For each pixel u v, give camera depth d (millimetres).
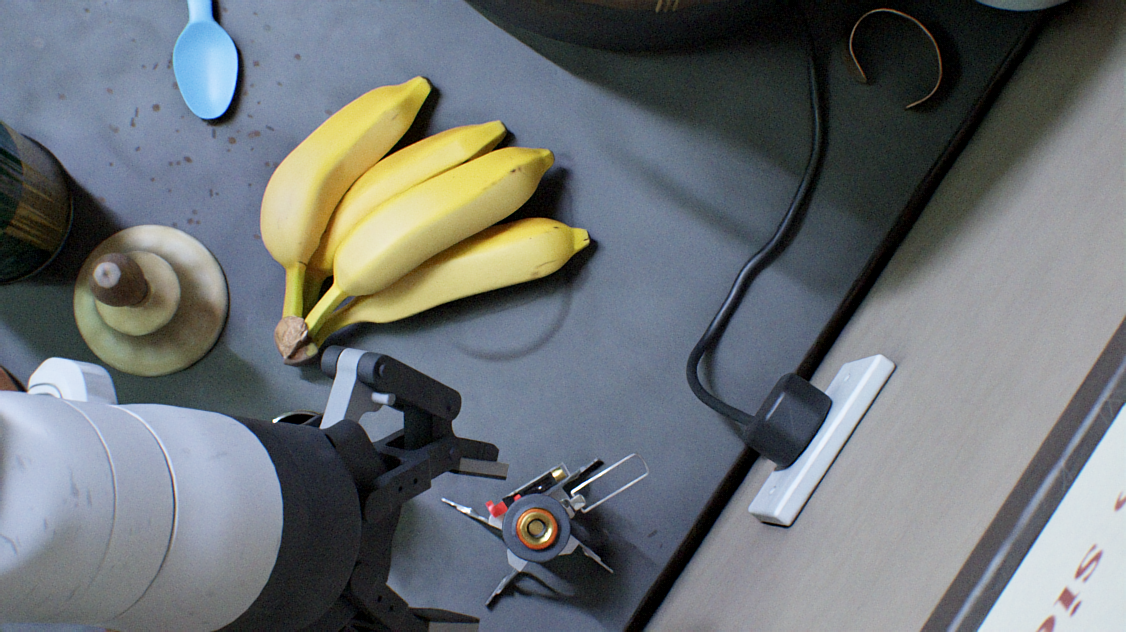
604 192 1185
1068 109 953
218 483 680
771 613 846
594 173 1185
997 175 1026
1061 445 480
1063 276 733
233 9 1181
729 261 1186
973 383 761
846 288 1188
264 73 1180
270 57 1181
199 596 681
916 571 659
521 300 1178
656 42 1148
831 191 1191
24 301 1164
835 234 1190
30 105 1172
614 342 1179
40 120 1172
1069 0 1193
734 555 1041
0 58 1173
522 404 1174
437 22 1187
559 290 1180
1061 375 644
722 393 1180
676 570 1215
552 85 1188
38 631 1152
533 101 1186
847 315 1226
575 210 1183
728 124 1191
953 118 1198
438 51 1186
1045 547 463
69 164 1171
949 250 1017
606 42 1149
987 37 1202
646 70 1191
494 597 1166
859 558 753
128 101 1175
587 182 1185
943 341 874
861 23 1199
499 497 1170
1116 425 472
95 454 640
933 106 1198
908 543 694
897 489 768
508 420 1173
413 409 821
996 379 729
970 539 620
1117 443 462
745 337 1183
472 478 1170
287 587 714
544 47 1189
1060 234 786
